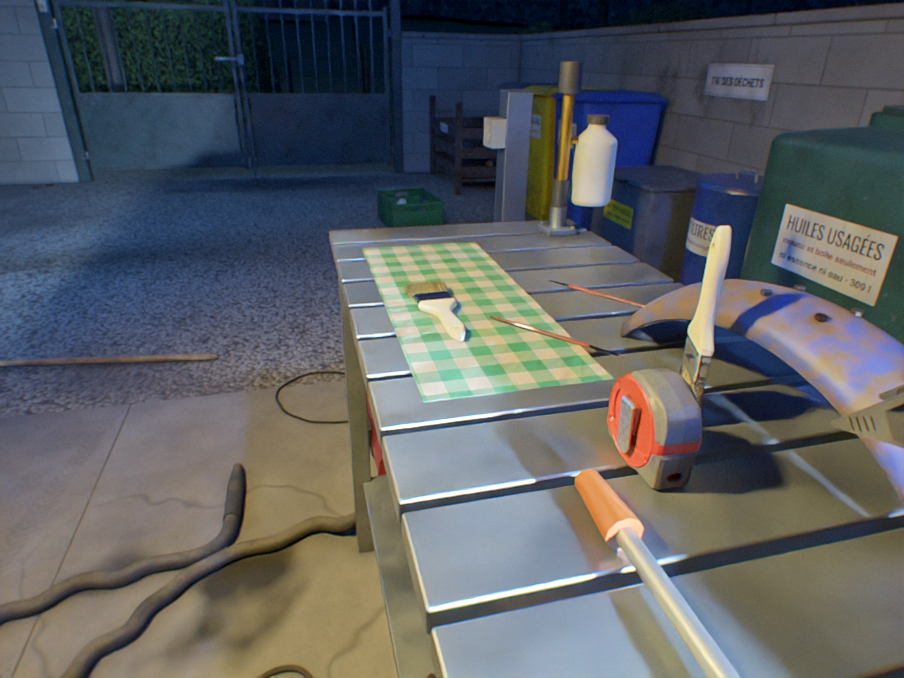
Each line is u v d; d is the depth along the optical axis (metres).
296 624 1.243
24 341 2.432
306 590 1.323
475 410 0.563
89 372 2.207
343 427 1.906
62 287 2.995
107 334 2.506
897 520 0.448
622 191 3.178
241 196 4.980
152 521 1.509
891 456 0.420
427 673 0.927
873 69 2.370
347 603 1.293
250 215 4.398
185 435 1.851
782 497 0.457
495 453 0.502
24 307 2.754
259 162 5.712
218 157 5.611
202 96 5.357
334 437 1.855
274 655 1.178
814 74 2.637
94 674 1.136
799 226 1.886
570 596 0.388
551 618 0.355
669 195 2.940
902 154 1.565
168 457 1.749
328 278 3.182
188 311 2.743
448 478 0.471
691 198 2.979
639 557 0.374
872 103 2.387
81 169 5.383
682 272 2.818
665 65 3.665
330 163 5.876
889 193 1.591
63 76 5.060
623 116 3.516
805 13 2.639
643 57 3.882
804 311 0.508
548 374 0.628
